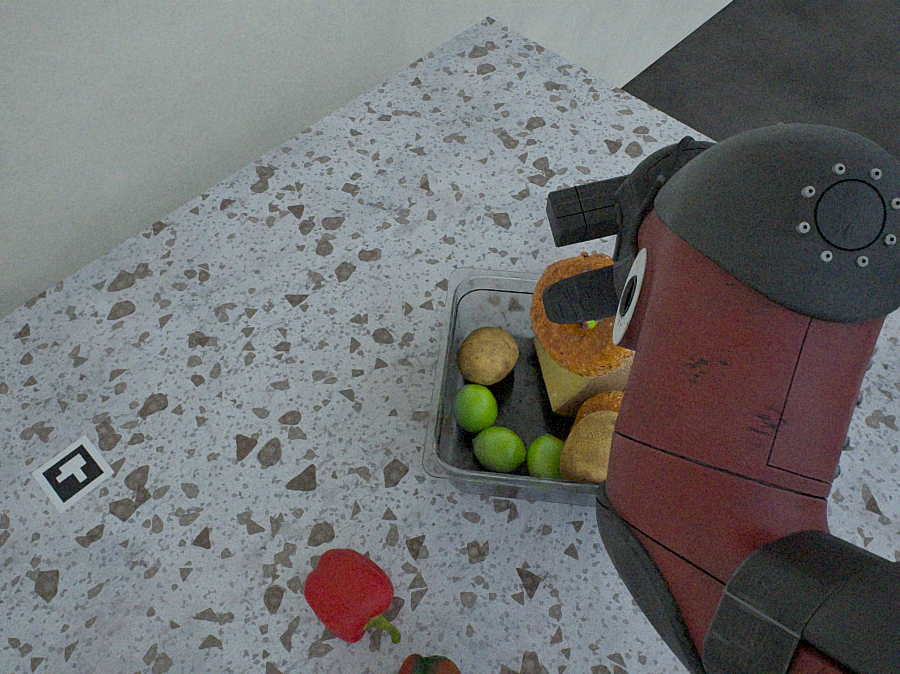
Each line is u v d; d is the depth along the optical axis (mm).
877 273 230
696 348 246
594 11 1895
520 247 938
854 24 2533
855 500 740
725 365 239
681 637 217
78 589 694
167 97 1078
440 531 724
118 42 969
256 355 845
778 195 231
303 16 1178
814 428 236
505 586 693
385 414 800
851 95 2311
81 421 797
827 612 177
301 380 826
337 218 969
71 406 808
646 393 261
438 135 1063
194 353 847
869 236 226
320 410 803
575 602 685
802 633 179
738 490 233
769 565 197
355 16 1265
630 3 2022
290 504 741
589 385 731
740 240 237
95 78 975
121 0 937
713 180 249
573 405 754
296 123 1316
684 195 262
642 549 240
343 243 944
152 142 1106
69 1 890
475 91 1121
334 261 926
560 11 1768
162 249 940
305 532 724
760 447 234
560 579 697
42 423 796
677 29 2389
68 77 946
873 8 2588
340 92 1354
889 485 749
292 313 880
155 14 984
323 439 783
